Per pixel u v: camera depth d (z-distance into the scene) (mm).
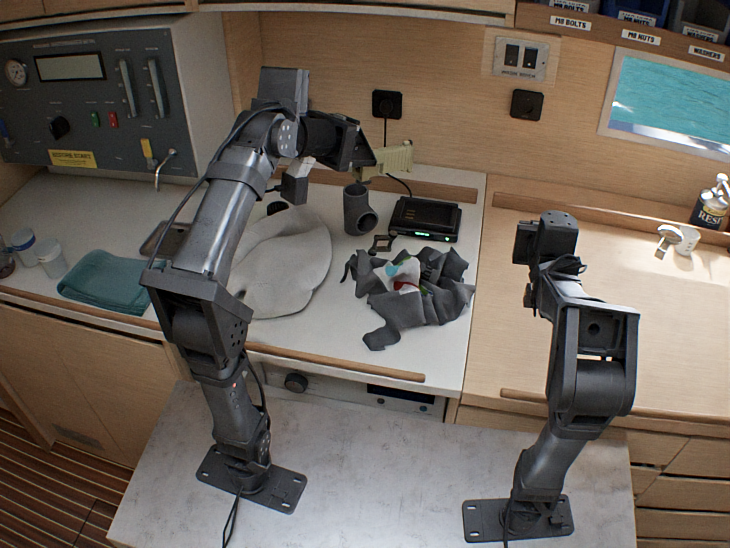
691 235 1286
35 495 1647
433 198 1419
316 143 751
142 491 846
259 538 796
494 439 933
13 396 1585
